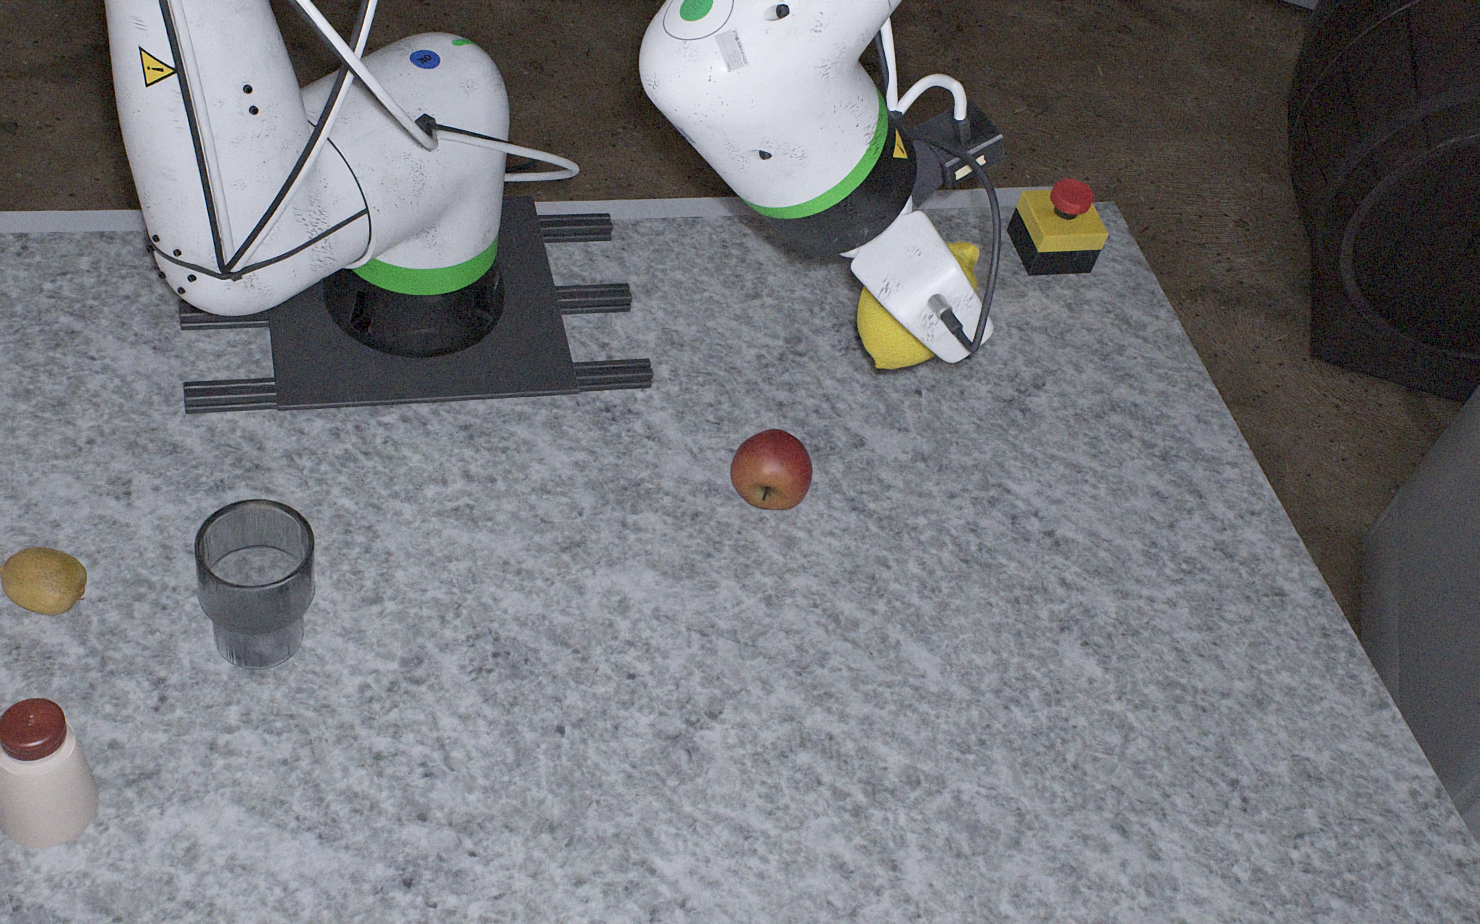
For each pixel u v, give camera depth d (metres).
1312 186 2.790
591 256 1.643
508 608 1.366
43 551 1.286
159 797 1.220
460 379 1.480
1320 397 2.858
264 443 1.435
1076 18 3.466
